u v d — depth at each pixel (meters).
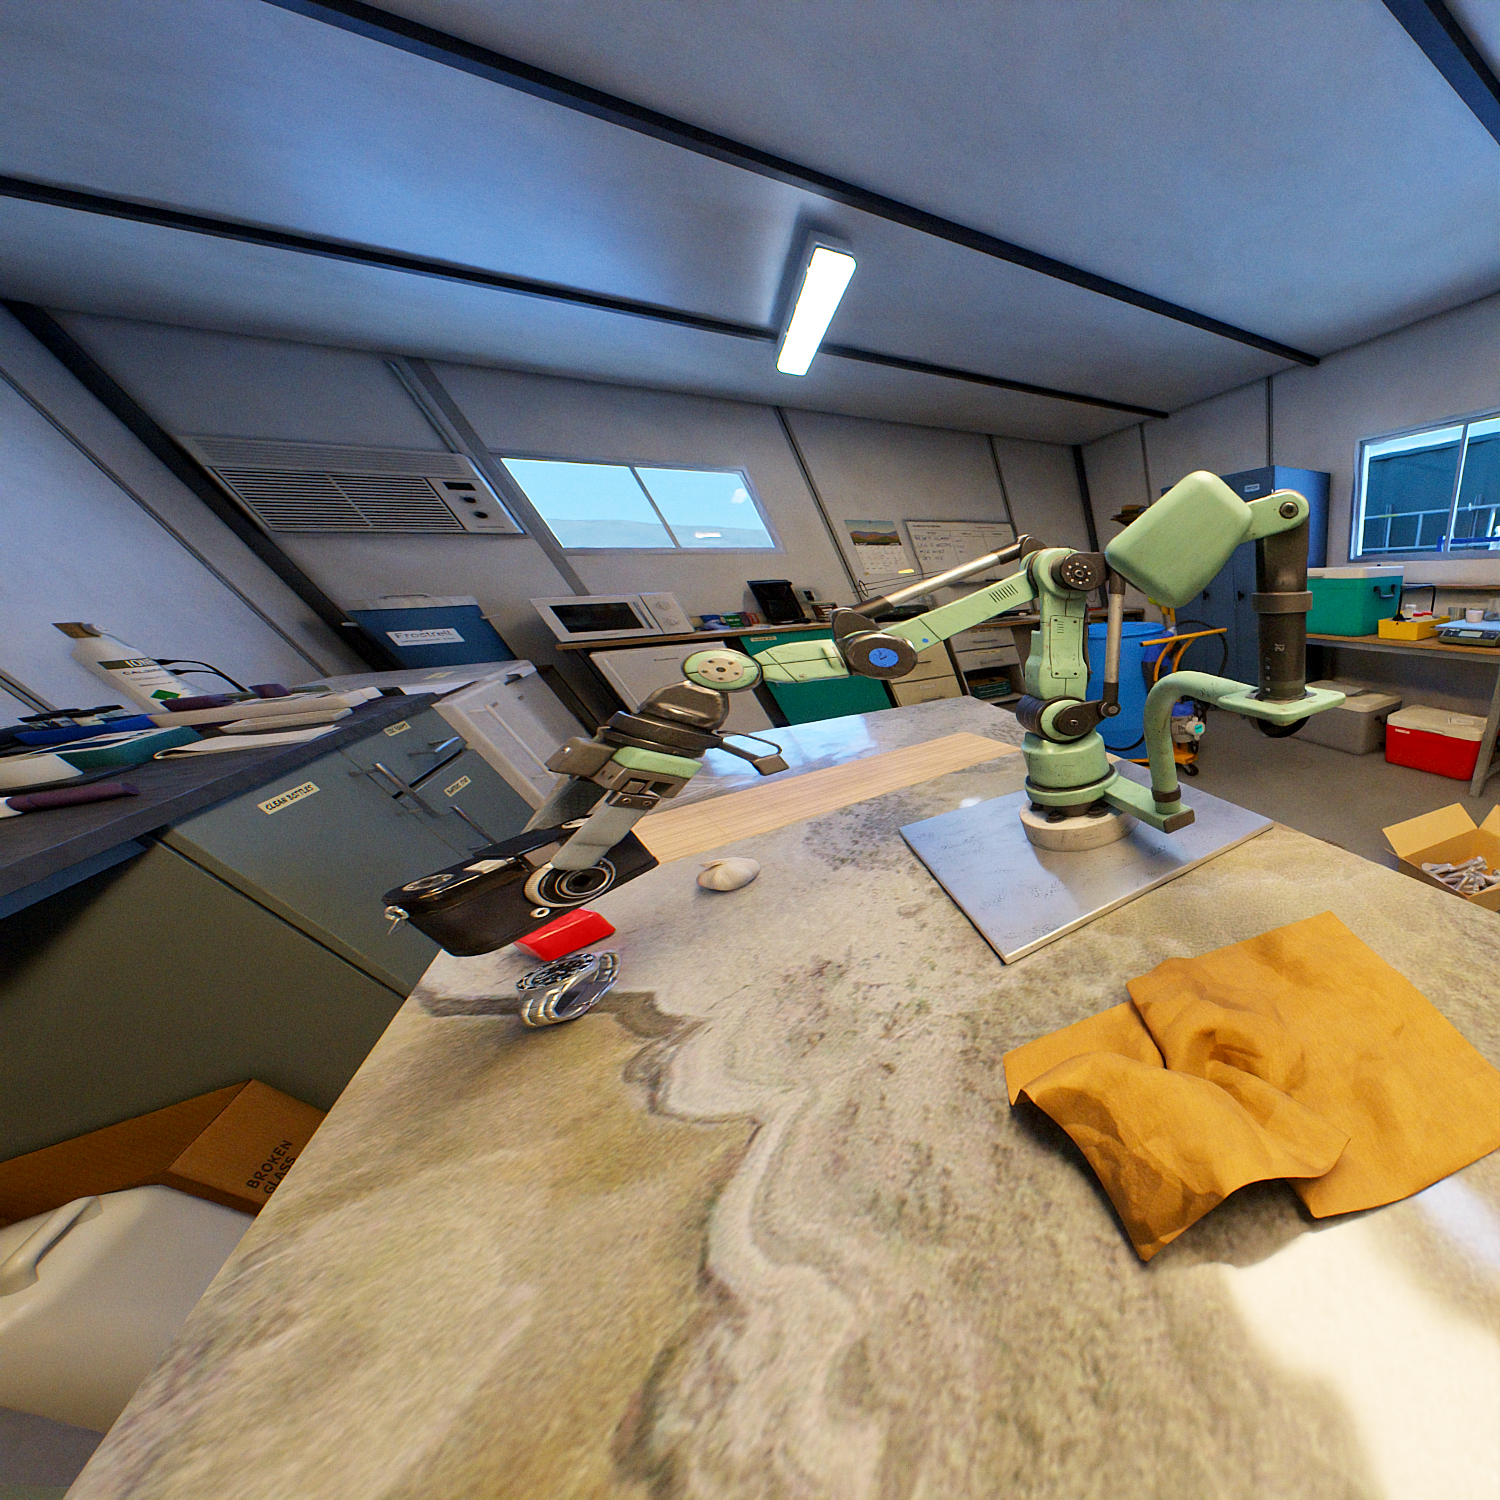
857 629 0.455
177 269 1.543
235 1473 0.200
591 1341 0.232
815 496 3.171
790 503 3.108
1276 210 1.435
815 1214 0.276
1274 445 2.849
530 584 2.581
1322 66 1.022
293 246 1.421
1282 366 2.572
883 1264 0.255
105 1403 0.580
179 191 1.247
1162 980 0.393
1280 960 0.433
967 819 0.689
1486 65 1.029
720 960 0.463
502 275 1.622
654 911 0.535
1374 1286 0.242
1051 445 3.969
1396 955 0.444
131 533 1.651
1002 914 0.496
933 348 2.243
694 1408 0.212
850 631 0.452
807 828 0.702
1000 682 3.977
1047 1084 0.289
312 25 0.892
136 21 0.877
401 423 2.208
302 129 1.091
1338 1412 0.206
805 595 3.265
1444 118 1.152
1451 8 0.922
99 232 1.377
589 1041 0.385
